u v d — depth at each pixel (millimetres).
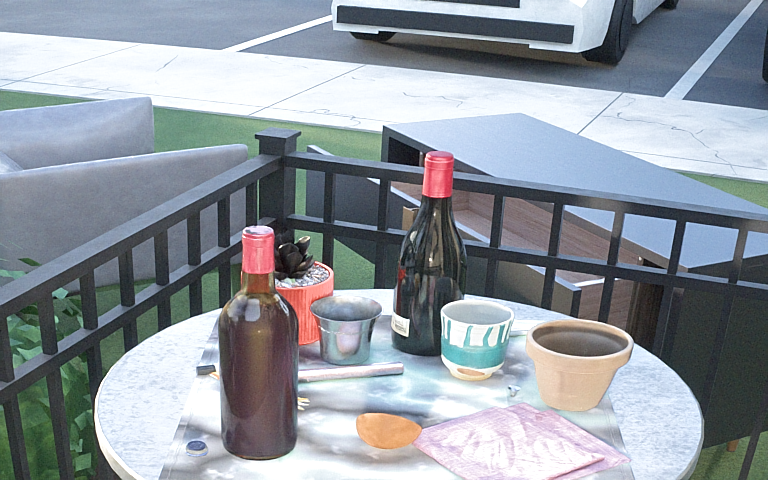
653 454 1257
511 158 3155
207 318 1561
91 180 3083
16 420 1722
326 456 1237
